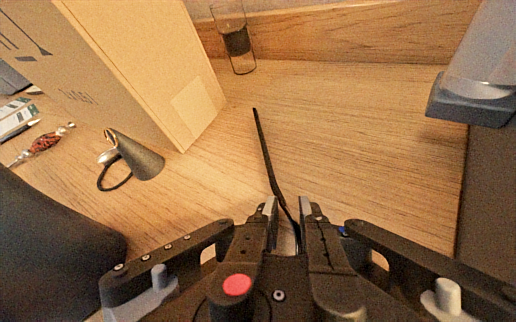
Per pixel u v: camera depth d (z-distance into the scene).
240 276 0.053
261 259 0.069
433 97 0.122
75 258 0.125
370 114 0.203
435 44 0.215
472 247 0.098
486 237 0.091
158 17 0.175
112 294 0.063
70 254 0.123
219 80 0.335
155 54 0.179
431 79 0.214
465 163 0.148
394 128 0.184
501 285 0.053
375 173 0.160
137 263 0.075
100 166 0.258
